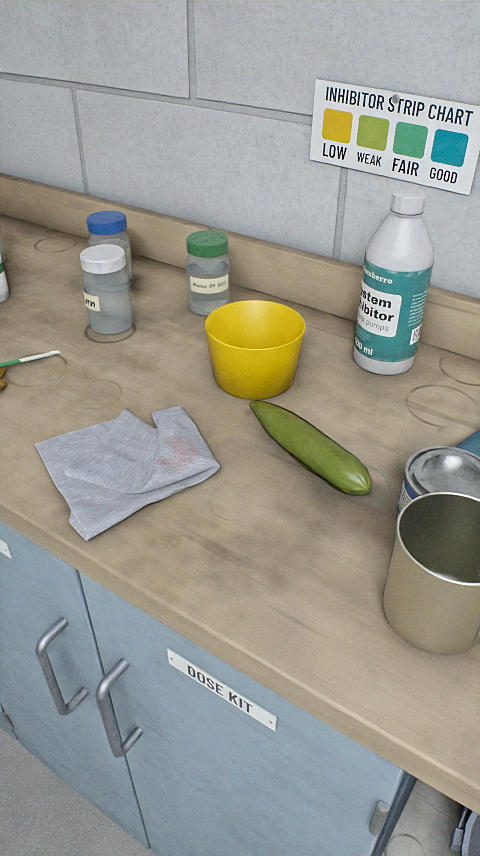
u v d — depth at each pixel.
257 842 0.690
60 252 1.003
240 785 0.624
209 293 0.819
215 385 0.716
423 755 0.397
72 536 0.539
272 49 0.727
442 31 0.620
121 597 0.526
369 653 0.454
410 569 0.416
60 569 0.591
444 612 0.415
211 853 0.819
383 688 0.433
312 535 0.543
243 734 0.553
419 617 0.430
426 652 0.455
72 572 0.578
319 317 0.842
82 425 0.658
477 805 0.391
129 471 0.595
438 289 0.756
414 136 0.687
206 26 0.757
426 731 0.409
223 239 0.800
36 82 0.959
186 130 0.851
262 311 0.731
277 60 0.731
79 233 1.045
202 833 0.791
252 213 0.862
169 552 0.526
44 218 1.075
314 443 0.582
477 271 0.729
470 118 0.645
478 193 0.683
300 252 0.836
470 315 0.738
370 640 0.463
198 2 0.746
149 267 0.960
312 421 0.667
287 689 0.448
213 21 0.748
